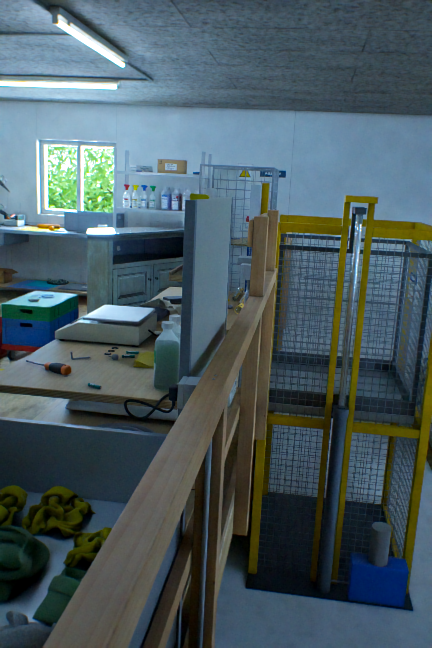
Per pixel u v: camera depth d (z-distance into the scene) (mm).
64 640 676
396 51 3809
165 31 3599
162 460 1126
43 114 7323
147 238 5505
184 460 1130
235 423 2691
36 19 3472
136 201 6745
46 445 1734
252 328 2326
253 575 4423
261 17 3199
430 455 6595
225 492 2975
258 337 2754
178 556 1659
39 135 7383
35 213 7598
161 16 3277
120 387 1782
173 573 1586
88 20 3437
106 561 820
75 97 6754
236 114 7011
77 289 7110
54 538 1546
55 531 1576
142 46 4030
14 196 7590
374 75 4623
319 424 4133
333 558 4328
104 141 7289
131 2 3048
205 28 3483
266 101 6312
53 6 3177
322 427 4135
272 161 7065
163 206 6710
